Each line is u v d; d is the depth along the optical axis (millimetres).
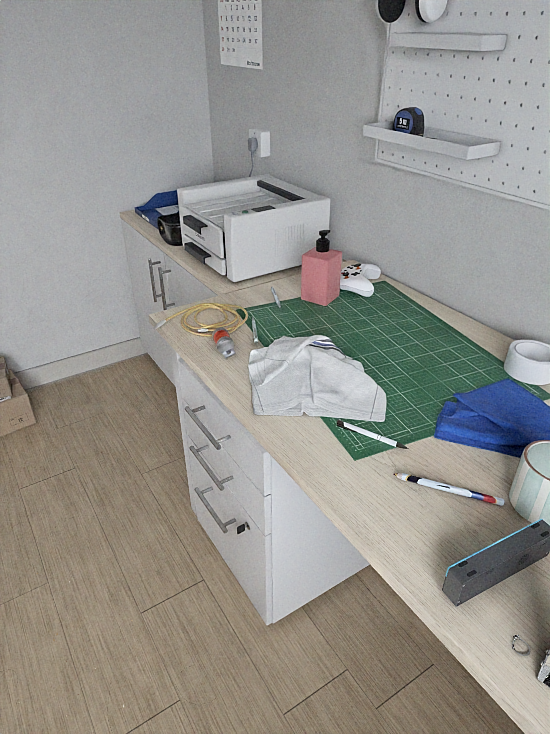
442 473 874
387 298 1411
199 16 2015
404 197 1431
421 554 743
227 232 1492
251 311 1353
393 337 1240
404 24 1237
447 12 1139
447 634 648
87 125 1980
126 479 1867
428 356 1170
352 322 1302
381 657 1346
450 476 868
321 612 1448
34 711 1246
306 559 1330
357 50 1417
